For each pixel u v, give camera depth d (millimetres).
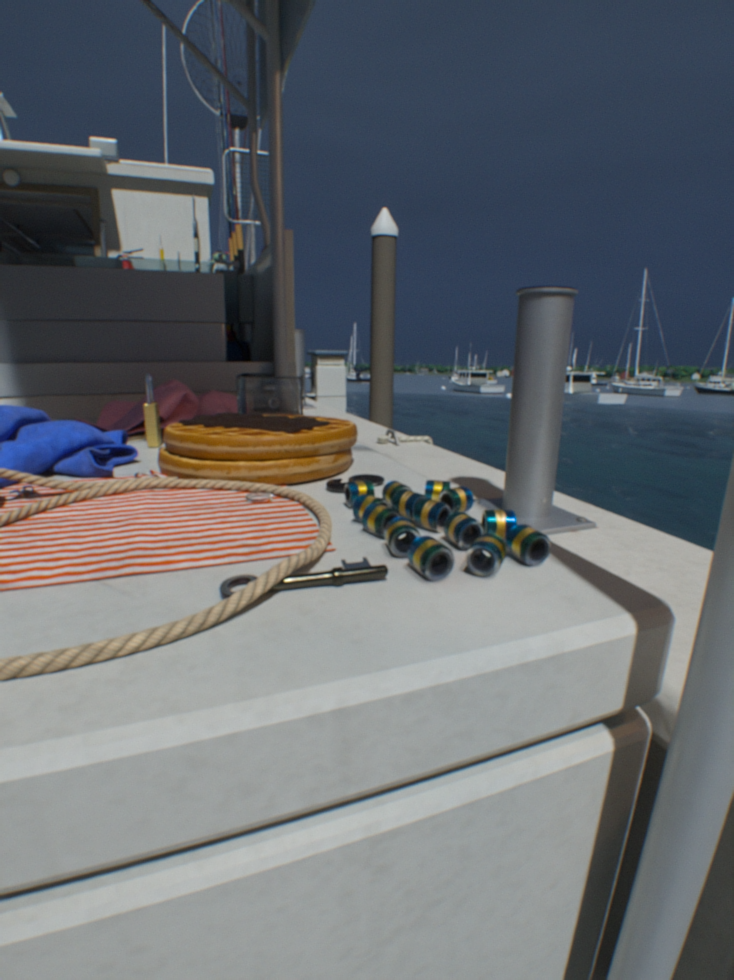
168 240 3192
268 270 1043
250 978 180
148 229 3136
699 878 190
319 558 265
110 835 144
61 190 2905
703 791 180
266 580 213
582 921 256
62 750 135
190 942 165
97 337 838
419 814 189
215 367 902
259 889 170
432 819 192
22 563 247
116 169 2950
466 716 184
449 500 343
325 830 178
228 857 167
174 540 282
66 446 429
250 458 389
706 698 174
